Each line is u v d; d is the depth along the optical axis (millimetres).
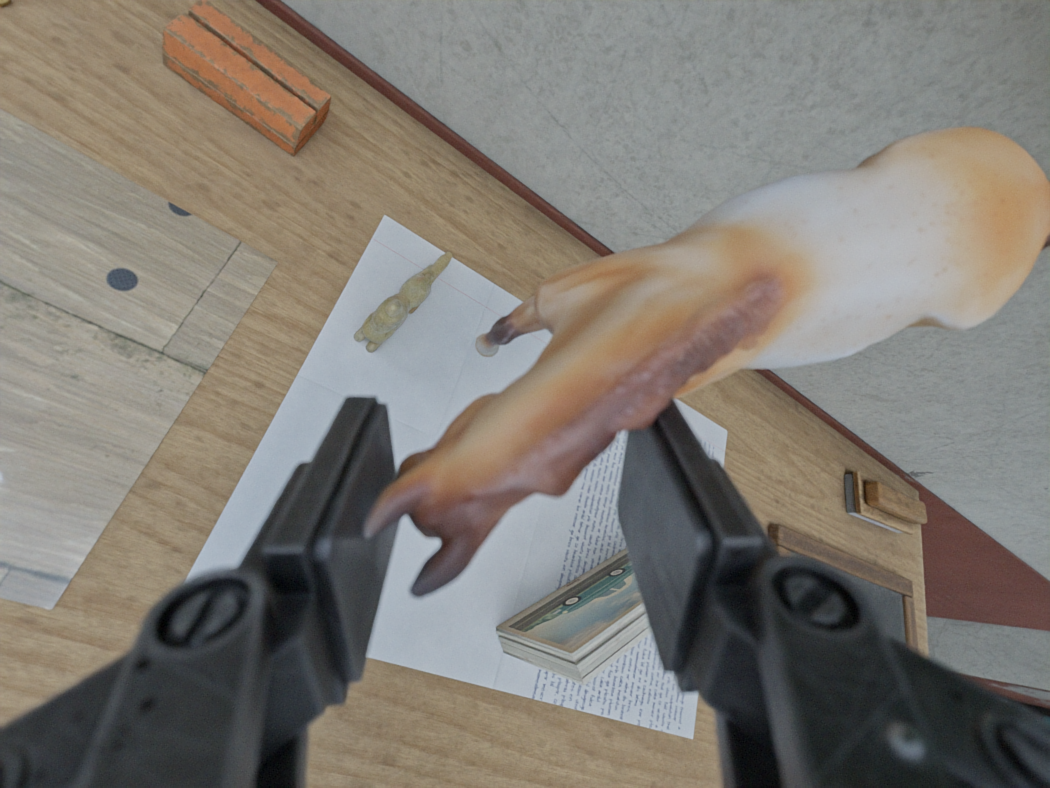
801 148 368
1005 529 812
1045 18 269
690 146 391
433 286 404
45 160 288
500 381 416
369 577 81
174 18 347
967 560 958
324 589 64
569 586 394
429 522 79
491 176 465
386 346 371
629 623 312
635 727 406
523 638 331
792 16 300
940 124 328
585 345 87
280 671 57
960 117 321
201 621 55
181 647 53
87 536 260
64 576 252
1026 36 278
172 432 290
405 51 390
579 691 387
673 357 84
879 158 117
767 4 299
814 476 629
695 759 429
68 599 251
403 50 390
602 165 429
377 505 77
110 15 325
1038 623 1173
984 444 625
